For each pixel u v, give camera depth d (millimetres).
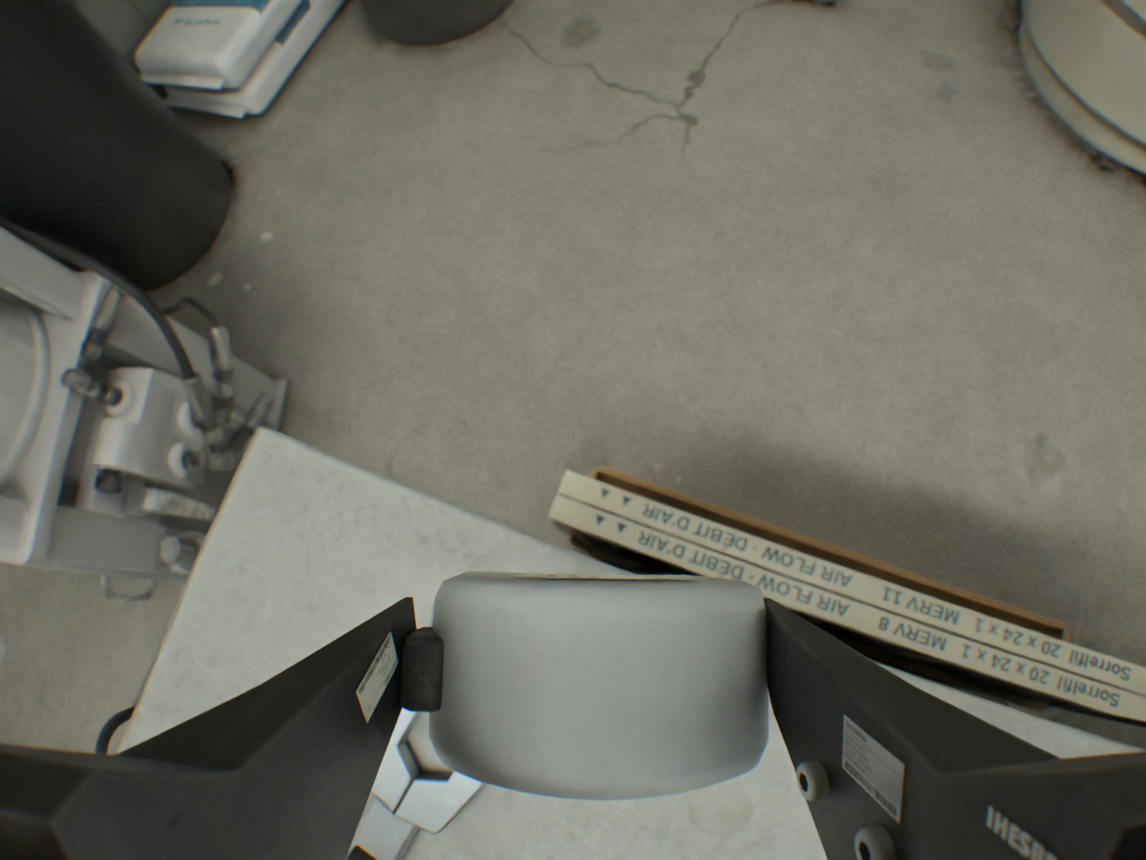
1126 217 1112
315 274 1351
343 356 1276
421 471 1175
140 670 1139
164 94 1591
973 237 1149
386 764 196
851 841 81
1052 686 487
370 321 1291
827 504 1048
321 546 229
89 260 745
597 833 187
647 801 188
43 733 1128
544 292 1249
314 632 220
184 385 824
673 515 584
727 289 1192
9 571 1257
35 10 867
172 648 226
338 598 222
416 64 1505
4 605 1233
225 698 217
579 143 1349
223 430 1181
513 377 1204
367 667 97
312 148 1472
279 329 1322
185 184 1295
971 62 1274
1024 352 1069
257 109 1503
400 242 1340
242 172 1489
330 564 227
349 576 224
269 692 82
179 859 54
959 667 596
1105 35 965
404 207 1368
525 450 1157
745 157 1276
